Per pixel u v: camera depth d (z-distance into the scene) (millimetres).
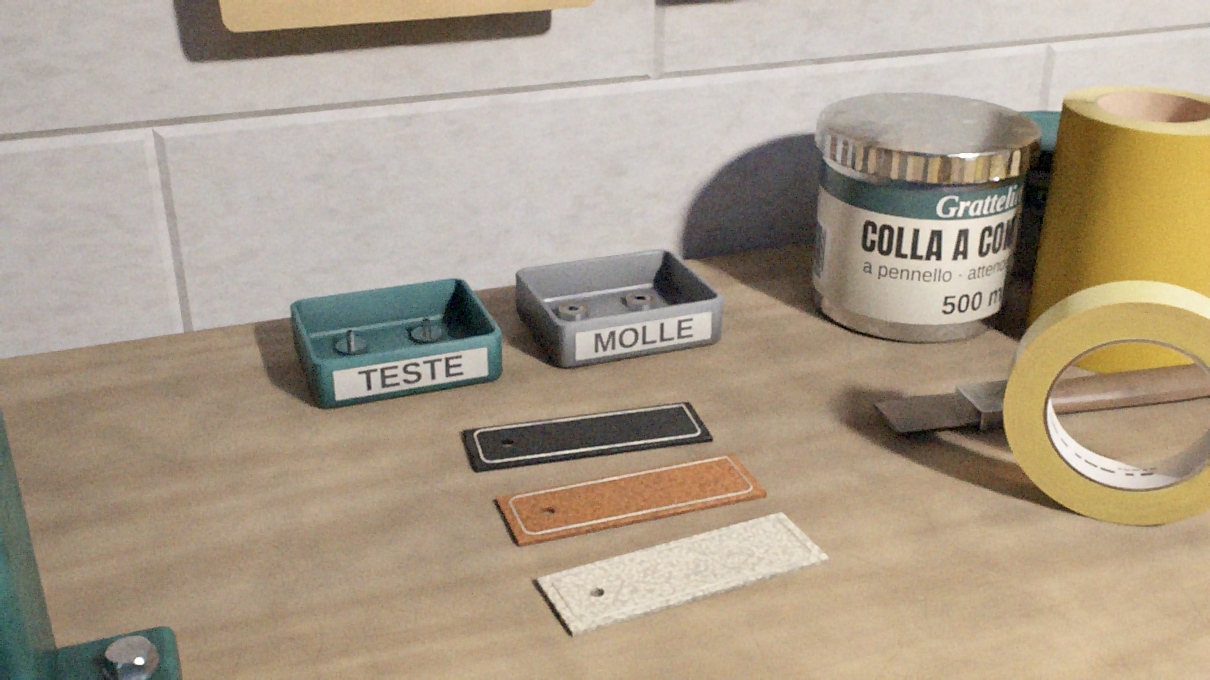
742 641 420
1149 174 549
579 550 465
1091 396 553
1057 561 461
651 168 689
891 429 545
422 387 568
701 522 482
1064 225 584
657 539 472
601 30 646
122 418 550
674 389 576
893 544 470
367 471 513
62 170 582
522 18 629
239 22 550
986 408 541
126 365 594
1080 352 460
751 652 416
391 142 631
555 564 458
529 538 468
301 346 575
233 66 589
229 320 640
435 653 414
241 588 444
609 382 582
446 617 431
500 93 644
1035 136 596
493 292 671
